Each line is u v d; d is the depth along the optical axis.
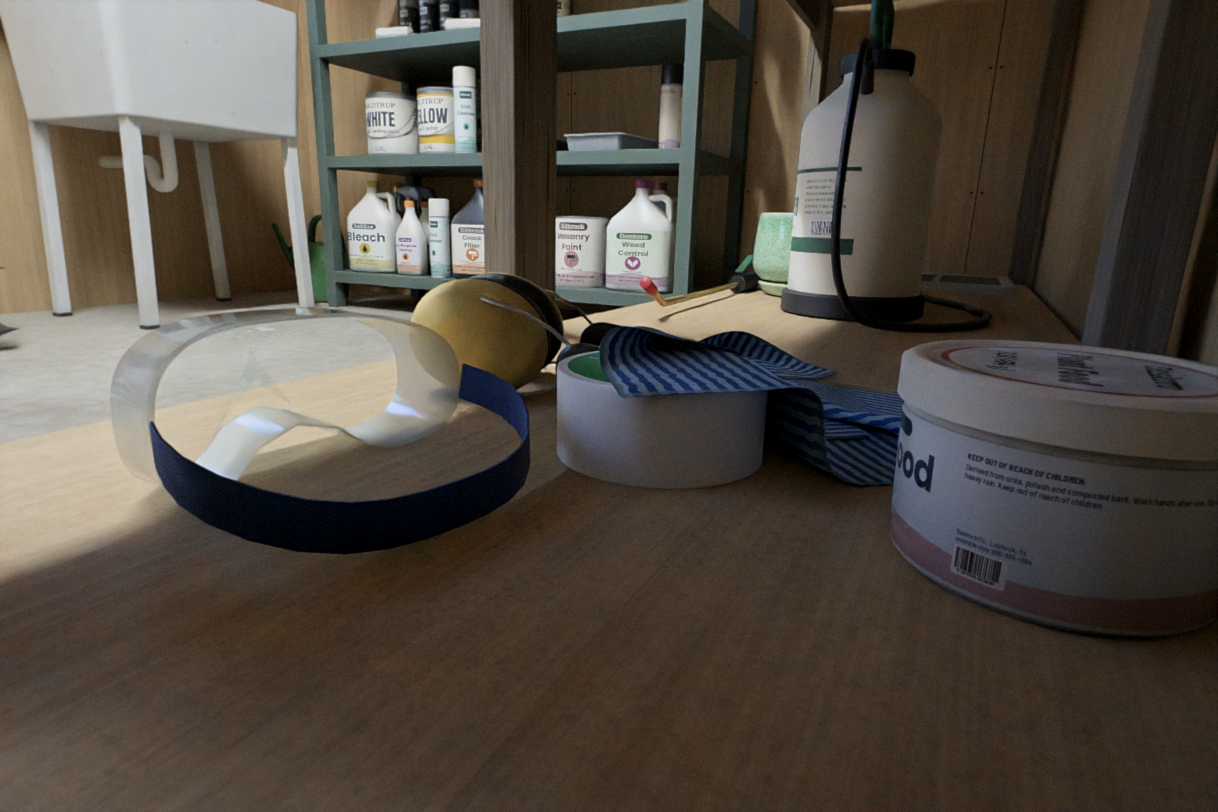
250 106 1.964
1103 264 0.532
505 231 0.709
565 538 0.282
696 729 0.177
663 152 1.736
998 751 0.173
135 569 0.248
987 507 0.229
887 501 0.329
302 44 2.745
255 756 0.165
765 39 1.986
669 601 0.237
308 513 0.249
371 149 2.220
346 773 0.160
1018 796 0.159
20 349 1.532
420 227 2.201
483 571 0.254
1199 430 0.197
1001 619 0.231
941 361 0.257
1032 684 0.198
